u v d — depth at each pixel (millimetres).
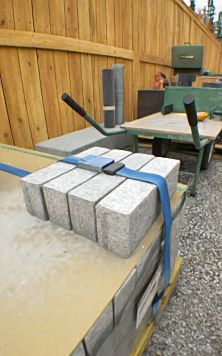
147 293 364
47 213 385
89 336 215
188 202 1241
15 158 726
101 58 1713
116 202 296
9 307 233
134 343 448
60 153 1156
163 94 2012
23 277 275
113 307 262
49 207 367
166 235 379
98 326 230
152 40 2404
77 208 324
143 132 1270
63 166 427
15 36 1035
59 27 1274
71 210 335
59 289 259
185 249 903
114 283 266
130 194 316
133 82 2229
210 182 1490
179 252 885
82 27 1438
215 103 1620
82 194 319
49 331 209
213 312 635
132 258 304
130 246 299
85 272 283
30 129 1311
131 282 286
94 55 1631
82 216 325
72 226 354
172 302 680
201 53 2564
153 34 2389
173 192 457
